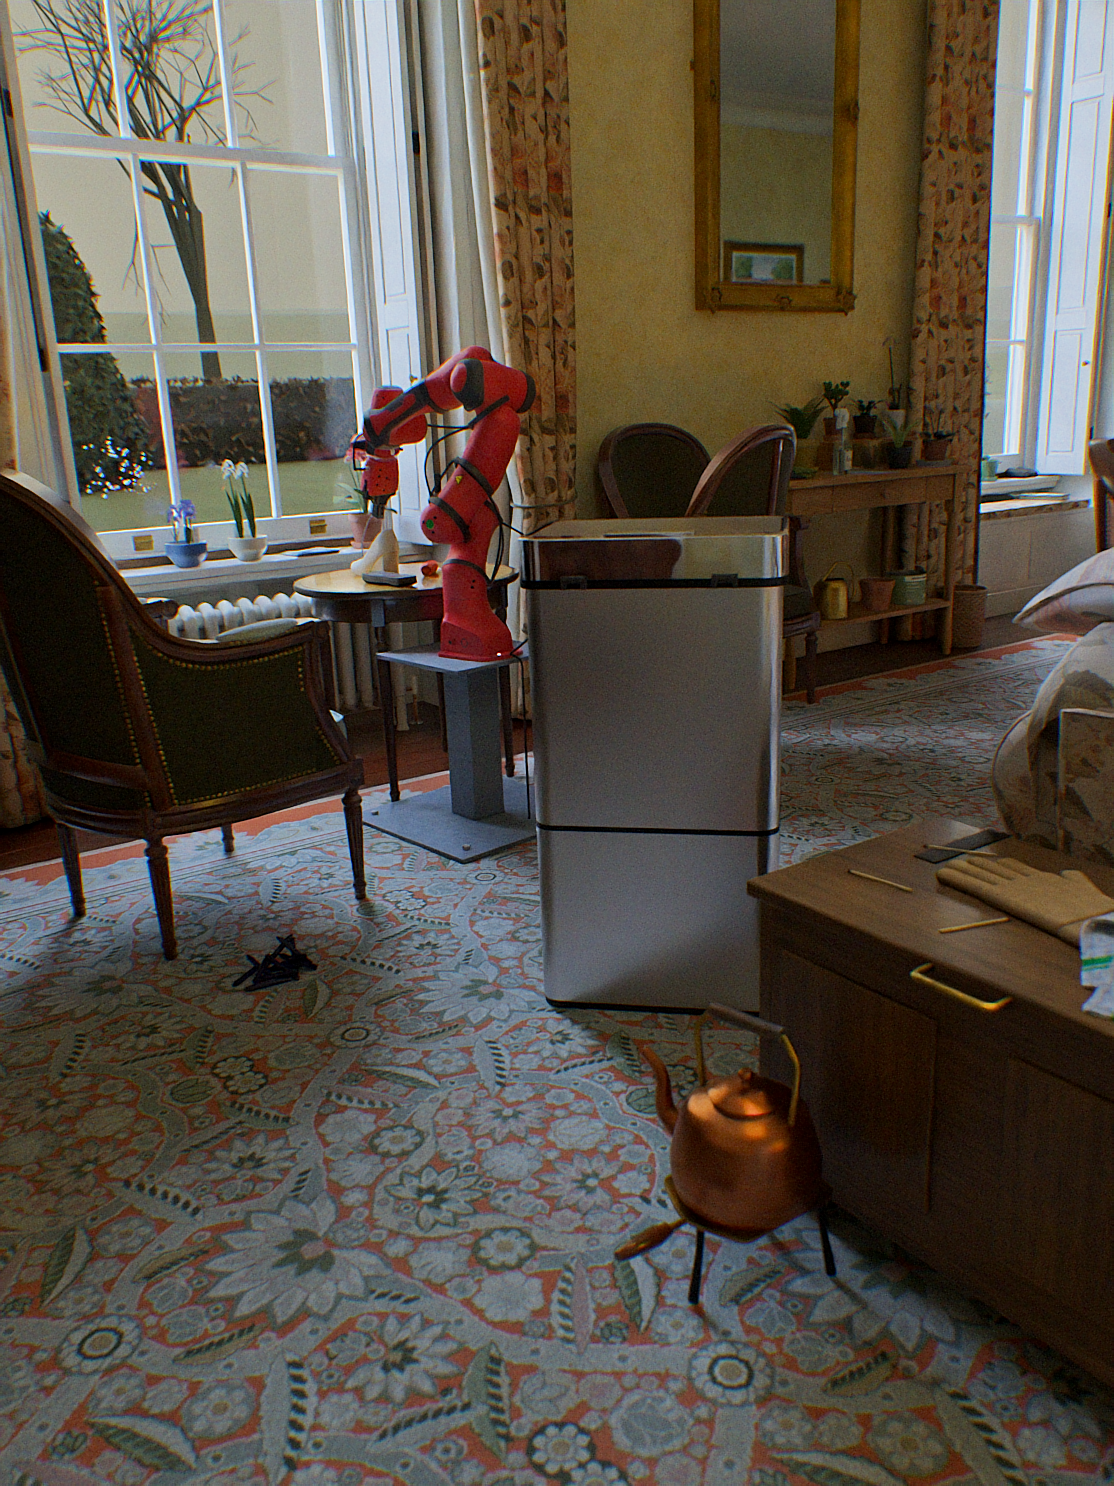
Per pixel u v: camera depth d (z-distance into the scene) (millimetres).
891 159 4782
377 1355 1387
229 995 2265
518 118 3639
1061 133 5844
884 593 4727
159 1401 1334
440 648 3130
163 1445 1276
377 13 3708
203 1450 1268
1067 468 6146
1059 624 1739
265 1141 1805
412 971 2334
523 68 3620
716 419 4544
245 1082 1967
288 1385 1349
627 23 3980
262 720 2386
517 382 2864
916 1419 1272
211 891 2767
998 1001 1226
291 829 3161
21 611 2224
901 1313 1419
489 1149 1764
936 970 1309
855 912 1434
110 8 3540
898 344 5019
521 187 3694
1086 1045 1187
